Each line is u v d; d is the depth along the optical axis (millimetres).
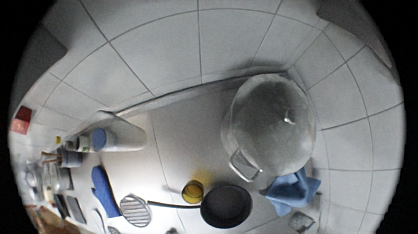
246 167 457
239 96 274
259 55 354
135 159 457
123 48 189
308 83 391
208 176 449
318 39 233
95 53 155
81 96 242
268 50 329
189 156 464
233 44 286
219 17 189
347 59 151
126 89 335
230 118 287
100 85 255
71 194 388
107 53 176
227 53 322
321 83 318
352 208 139
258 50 326
